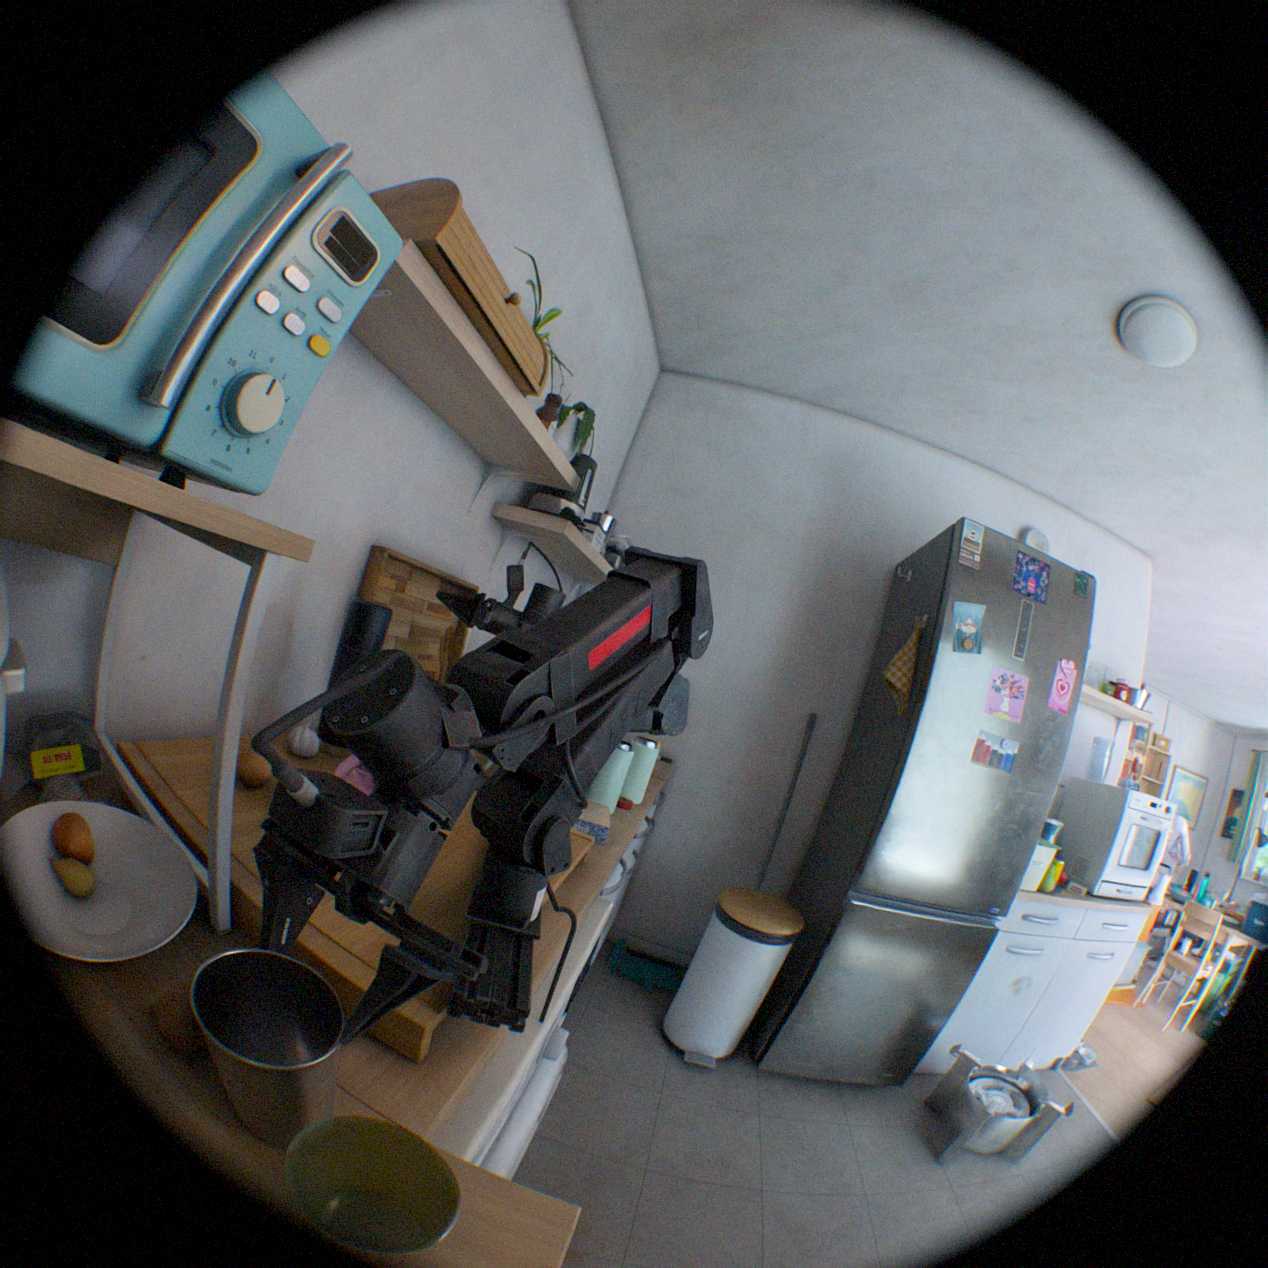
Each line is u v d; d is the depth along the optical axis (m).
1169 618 2.037
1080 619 1.164
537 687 0.319
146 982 0.152
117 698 0.370
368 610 0.650
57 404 0.086
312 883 0.236
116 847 0.225
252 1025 0.162
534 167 0.737
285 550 0.279
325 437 0.634
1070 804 1.554
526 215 0.816
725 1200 0.633
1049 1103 0.650
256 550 0.271
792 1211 0.584
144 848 0.248
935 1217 0.455
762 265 1.294
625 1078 1.089
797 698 1.932
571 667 0.341
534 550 1.567
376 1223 0.091
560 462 1.038
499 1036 0.314
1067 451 1.438
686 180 1.006
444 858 0.506
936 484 1.919
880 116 0.579
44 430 0.181
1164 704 3.271
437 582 1.083
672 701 0.941
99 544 0.286
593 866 0.748
